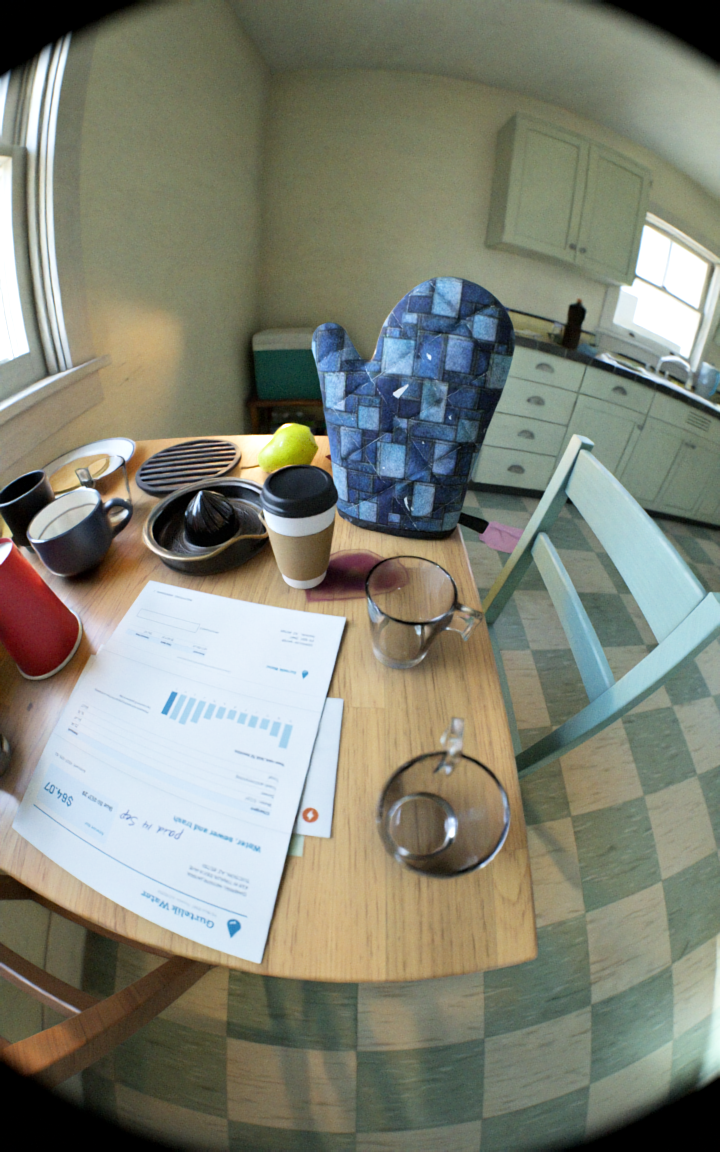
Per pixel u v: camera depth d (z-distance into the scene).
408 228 1.380
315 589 0.343
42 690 0.224
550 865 0.665
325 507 0.276
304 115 0.838
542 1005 0.359
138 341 0.763
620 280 1.214
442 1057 0.277
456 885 0.164
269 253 1.468
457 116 0.827
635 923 0.479
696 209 0.851
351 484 0.383
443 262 1.517
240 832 0.178
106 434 0.732
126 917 0.119
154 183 0.507
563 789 0.828
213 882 0.151
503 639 1.235
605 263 1.172
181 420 1.136
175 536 0.379
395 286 1.636
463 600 0.346
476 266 1.516
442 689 0.274
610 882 0.595
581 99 0.499
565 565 1.568
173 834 0.168
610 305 1.531
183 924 0.126
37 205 0.240
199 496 0.350
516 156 0.838
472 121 0.840
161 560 0.351
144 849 0.156
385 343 0.280
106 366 0.661
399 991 0.435
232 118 0.619
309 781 0.213
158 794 0.185
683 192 0.801
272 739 0.231
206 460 0.508
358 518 0.410
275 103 0.753
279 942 0.131
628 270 1.160
